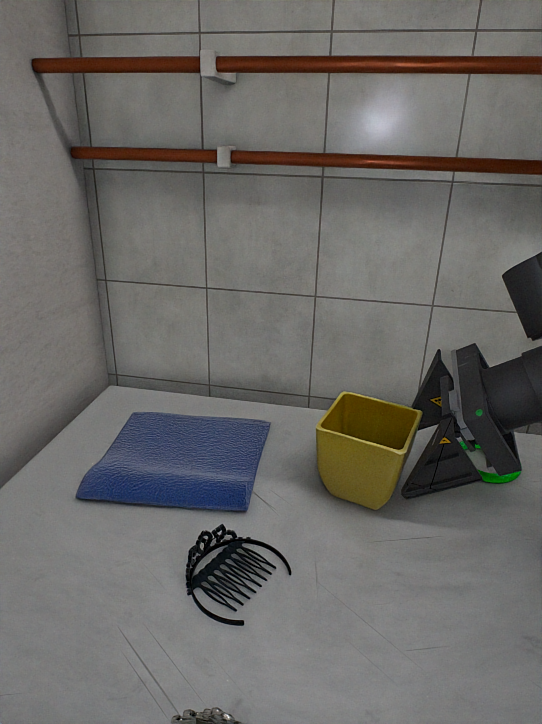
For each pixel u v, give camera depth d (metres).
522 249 0.590
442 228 0.598
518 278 0.401
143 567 0.433
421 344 0.660
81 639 0.370
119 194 0.659
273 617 0.391
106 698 0.331
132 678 0.344
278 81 0.570
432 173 0.576
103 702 0.329
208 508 0.494
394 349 0.670
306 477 0.552
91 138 0.637
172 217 0.658
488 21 0.510
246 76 0.574
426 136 0.563
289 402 0.734
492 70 0.459
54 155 0.593
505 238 0.589
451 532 0.479
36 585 0.413
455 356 0.464
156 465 0.551
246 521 0.487
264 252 0.652
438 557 0.450
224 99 0.588
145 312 0.721
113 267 0.703
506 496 0.529
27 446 0.597
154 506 0.504
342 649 0.367
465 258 0.606
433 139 0.562
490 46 0.518
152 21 0.570
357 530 0.479
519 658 0.363
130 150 0.607
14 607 0.393
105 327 0.744
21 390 0.576
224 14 0.553
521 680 0.348
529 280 0.394
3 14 0.490
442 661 0.360
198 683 0.342
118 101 0.612
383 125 0.567
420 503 0.516
